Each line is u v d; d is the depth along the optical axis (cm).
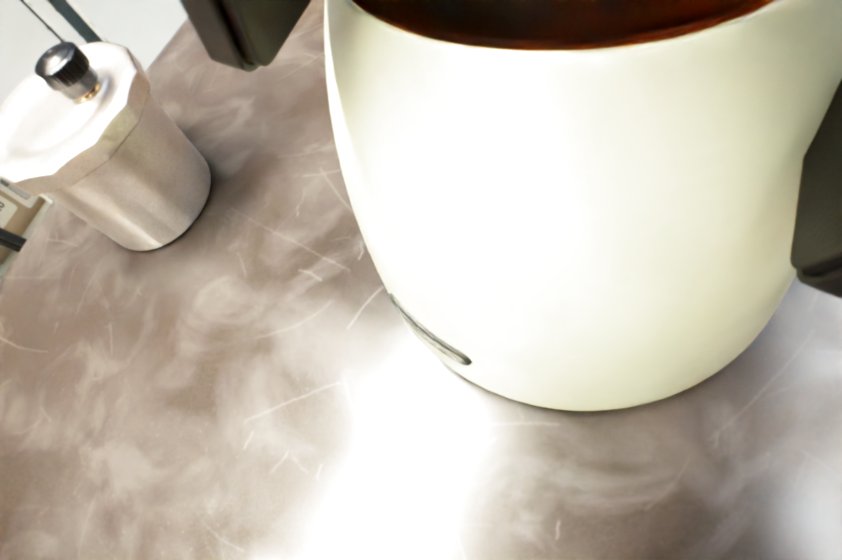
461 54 6.0
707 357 10.0
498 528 11.7
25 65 102.1
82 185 14.7
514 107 6.1
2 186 136.2
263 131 20.3
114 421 15.6
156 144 16.1
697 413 11.8
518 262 7.7
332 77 8.5
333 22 7.7
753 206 6.8
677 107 5.7
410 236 8.8
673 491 11.1
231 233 18.1
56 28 106.3
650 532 10.8
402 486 12.7
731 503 10.7
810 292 12.4
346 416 13.9
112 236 17.6
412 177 7.7
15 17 98.4
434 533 12.0
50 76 13.0
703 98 5.6
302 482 13.3
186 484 14.0
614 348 9.0
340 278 16.1
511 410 13.0
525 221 7.1
